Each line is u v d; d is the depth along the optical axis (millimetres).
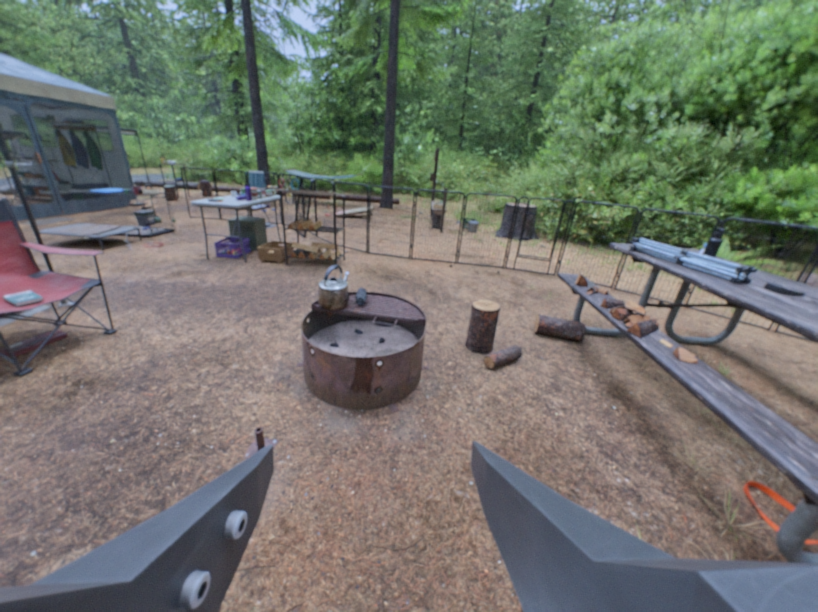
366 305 2173
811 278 4305
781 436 1181
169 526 68
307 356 1822
